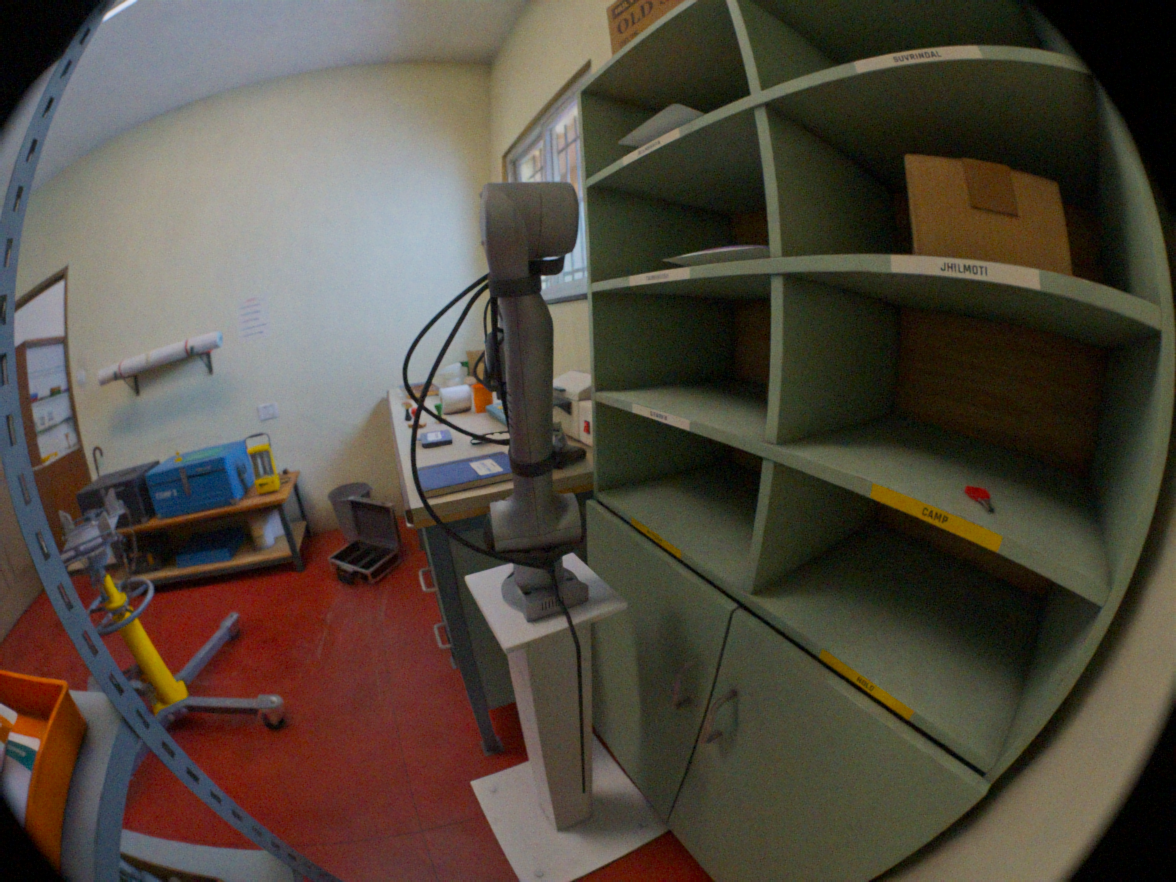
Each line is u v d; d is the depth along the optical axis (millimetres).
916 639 318
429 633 1496
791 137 295
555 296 1704
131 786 443
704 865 547
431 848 666
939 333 417
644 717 713
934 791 178
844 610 395
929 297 301
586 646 552
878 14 154
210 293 1617
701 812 552
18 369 955
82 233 920
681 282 487
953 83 108
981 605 324
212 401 1799
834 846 273
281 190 1621
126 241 1179
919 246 214
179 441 1740
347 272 1971
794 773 357
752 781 428
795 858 329
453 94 1825
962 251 186
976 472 280
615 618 761
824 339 386
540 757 611
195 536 1795
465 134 1964
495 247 283
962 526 209
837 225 355
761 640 412
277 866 277
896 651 313
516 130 1662
